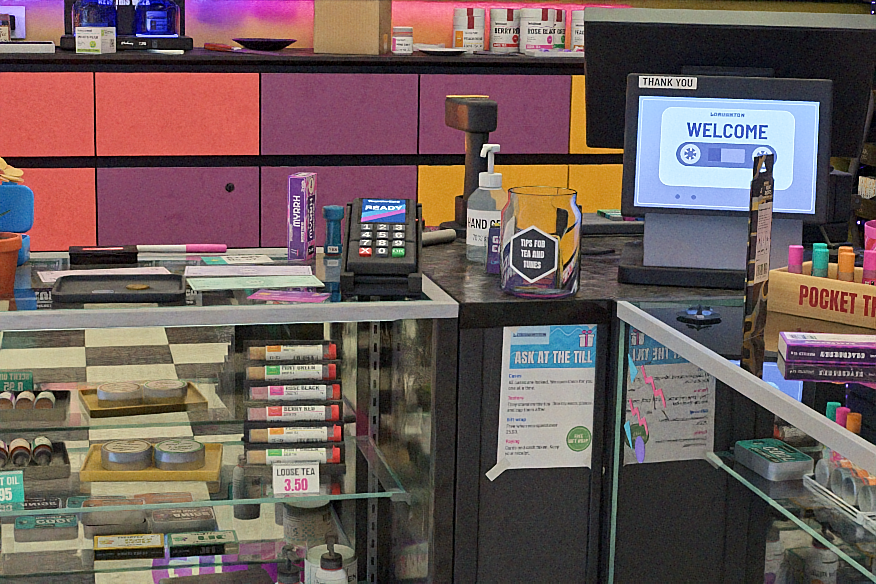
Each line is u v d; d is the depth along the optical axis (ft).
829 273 5.948
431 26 14.384
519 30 14.131
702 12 6.492
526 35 13.848
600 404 6.043
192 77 12.412
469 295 5.983
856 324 5.561
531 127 13.107
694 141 6.267
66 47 12.723
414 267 5.876
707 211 6.244
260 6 14.007
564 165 13.237
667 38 6.539
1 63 12.185
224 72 12.603
